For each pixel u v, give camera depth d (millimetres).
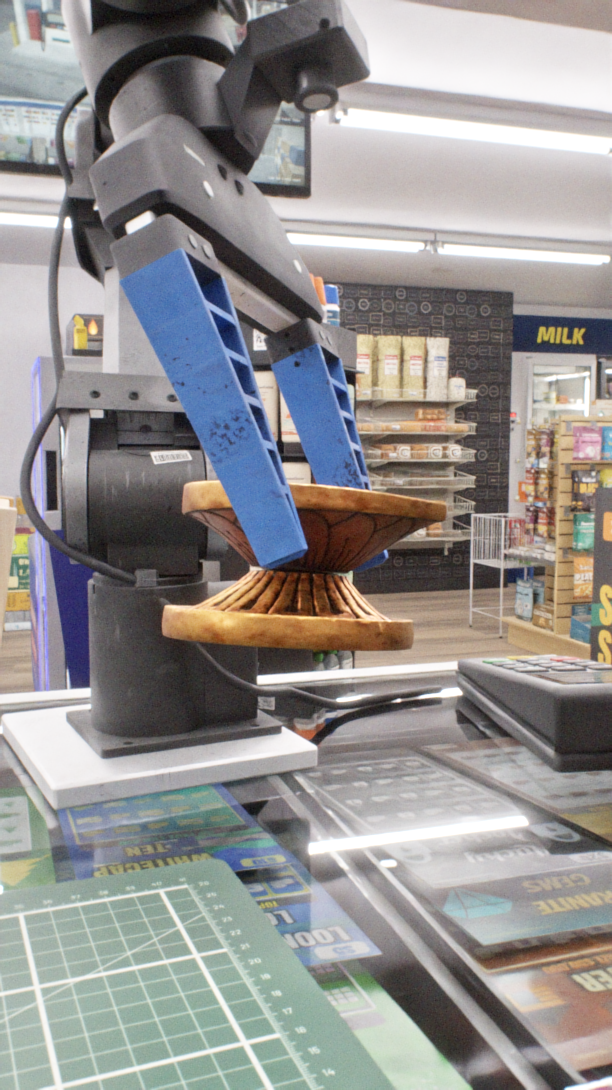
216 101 356
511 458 8790
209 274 312
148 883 366
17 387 6882
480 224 5587
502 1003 340
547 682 513
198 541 505
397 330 7716
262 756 491
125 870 464
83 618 2525
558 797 568
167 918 339
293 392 406
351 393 2422
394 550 7892
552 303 8611
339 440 398
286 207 5197
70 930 330
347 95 3484
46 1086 250
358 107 3547
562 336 8820
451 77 3378
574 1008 352
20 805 580
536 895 441
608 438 5075
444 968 375
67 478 488
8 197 4995
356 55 354
